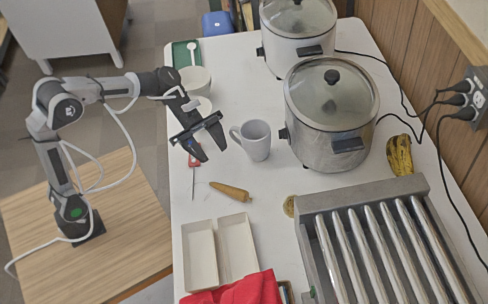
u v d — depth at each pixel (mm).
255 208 1038
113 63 2610
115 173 1214
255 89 1319
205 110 1242
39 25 2264
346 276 894
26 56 2667
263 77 1356
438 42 1073
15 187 2013
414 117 1131
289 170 1113
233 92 1312
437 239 810
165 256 1046
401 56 1313
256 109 1262
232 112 1255
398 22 1289
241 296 834
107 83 886
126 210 1133
